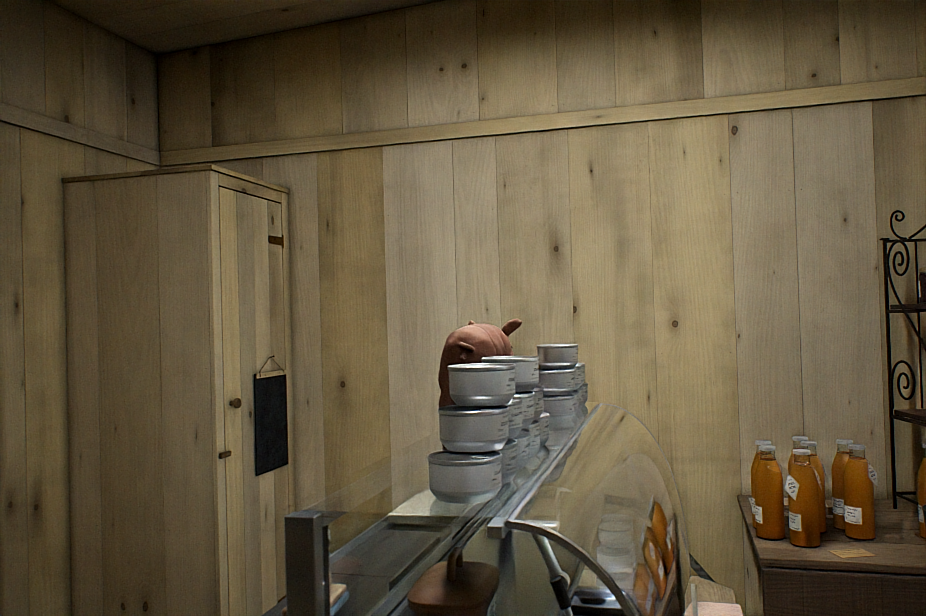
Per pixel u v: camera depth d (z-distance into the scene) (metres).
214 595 2.927
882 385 2.891
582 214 3.191
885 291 2.739
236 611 3.023
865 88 2.898
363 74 3.453
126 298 3.042
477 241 3.308
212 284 2.941
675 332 3.089
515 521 0.799
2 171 2.847
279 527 3.369
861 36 2.920
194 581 2.951
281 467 3.404
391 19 3.421
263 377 3.249
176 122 3.707
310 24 3.509
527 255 3.251
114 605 3.044
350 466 3.454
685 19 3.090
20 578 2.865
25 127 2.940
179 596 2.968
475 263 3.310
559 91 3.221
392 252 3.410
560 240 3.215
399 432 3.394
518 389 1.131
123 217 3.049
